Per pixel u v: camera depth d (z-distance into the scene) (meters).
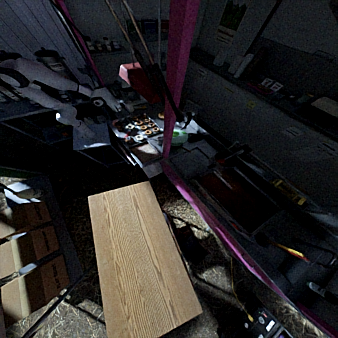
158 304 0.565
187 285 0.606
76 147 1.121
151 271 0.623
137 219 0.740
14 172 1.415
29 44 1.578
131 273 0.613
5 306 0.839
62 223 1.304
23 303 0.852
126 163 1.971
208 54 1.574
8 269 0.933
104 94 0.728
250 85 1.210
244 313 1.209
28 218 1.119
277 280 0.693
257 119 1.317
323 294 0.622
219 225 0.928
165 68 1.669
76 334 1.062
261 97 1.154
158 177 1.889
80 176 1.798
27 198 1.314
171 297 0.580
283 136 1.214
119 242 0.674
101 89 0.702
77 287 1.209
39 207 1.290
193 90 1.811
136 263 0.634
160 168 1.521
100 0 0.962
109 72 1.461
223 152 0.730
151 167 1.391
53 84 0.621
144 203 0.791
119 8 1.051
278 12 0.975
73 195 1.653
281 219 0.870
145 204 0.789
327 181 1.146
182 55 0.271
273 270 0.715
